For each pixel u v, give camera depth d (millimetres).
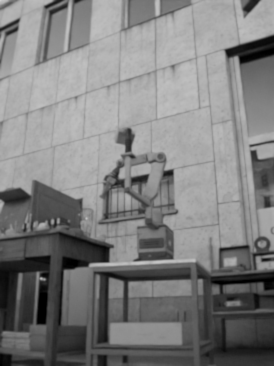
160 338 1726
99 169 6013
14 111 7539
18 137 7219
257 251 3990
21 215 2795
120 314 5055
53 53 7805
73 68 7086
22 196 2867
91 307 1794
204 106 5457
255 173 7778
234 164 4960
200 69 5695
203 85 5579
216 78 5511
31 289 4687
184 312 3647
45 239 1896
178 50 6017
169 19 6325
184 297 4715
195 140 5352
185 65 5856
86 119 6497
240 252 4277
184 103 5641
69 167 6334
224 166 5019
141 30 6555
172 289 4823
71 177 6243
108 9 7162
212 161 5141
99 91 6562
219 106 5341
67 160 6406
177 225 5074
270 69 5519
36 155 6812
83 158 6248
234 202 4798
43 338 1799
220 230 4770
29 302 4619
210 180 5051
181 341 1695
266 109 5355
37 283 3994
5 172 7080
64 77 7127
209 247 4762
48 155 6663
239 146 5221
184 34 6064
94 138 6271
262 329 4154
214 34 5779
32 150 6910
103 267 1847
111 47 6776
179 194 5205
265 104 5386
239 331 4265
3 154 7278
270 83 5450
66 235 1921
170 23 6285
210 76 5571
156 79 6047
